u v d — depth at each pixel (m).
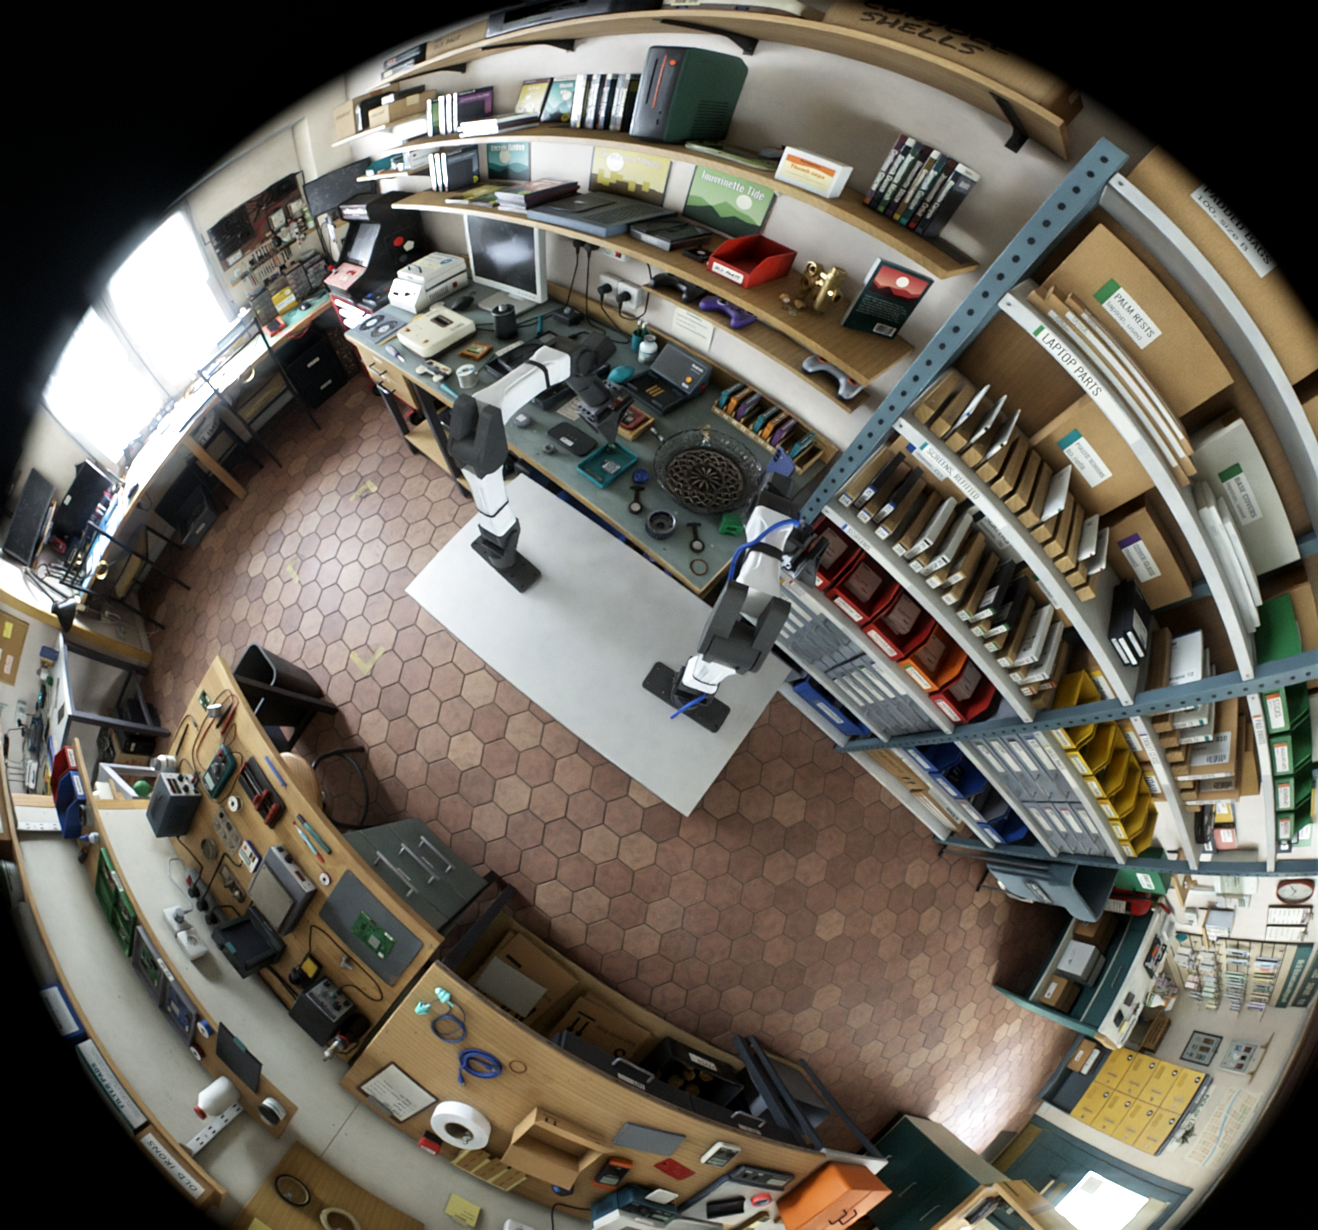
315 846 0.817
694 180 0.541
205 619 1.420
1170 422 0.272
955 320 0.377
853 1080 1.712
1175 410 0.316
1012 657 0.863
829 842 1.909
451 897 1.135
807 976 1.781
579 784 1.749
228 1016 0.451
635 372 1.105
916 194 0.311
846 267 0.619
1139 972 1.161
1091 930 1.670
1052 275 0.308
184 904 0.569
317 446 1.707
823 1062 1.708
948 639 1.260
